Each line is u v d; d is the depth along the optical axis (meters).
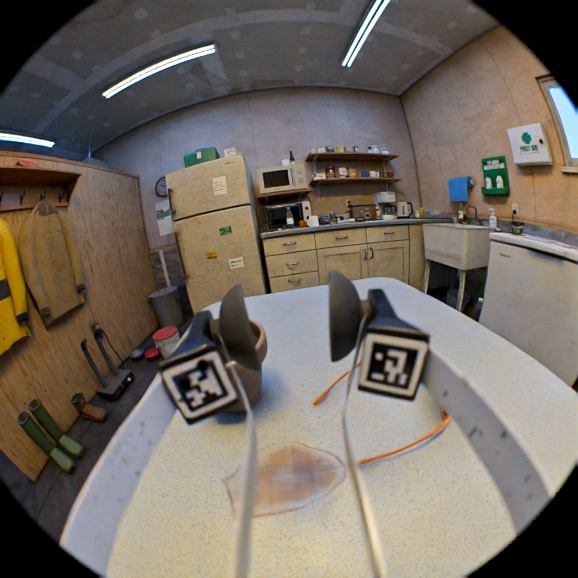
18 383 0.383
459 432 0.127
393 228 1.750
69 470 0.357
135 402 1.058
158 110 1.601
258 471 0.148
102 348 1.149
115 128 1.528
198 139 1.920
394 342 0.050
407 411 0.183
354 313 0.071
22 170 0.356
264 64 1.266
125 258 1.802
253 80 1.532
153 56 0.722
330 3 0.427
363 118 1.904
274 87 1.731
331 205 2.257
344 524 0.083
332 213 1.799
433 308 0.393
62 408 0.678
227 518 0.096
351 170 1.995
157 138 1.850
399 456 0.134
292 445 0.176
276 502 0.113
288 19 0.642
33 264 0.608
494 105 0.591
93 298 1.288
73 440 0.545
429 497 0.080
